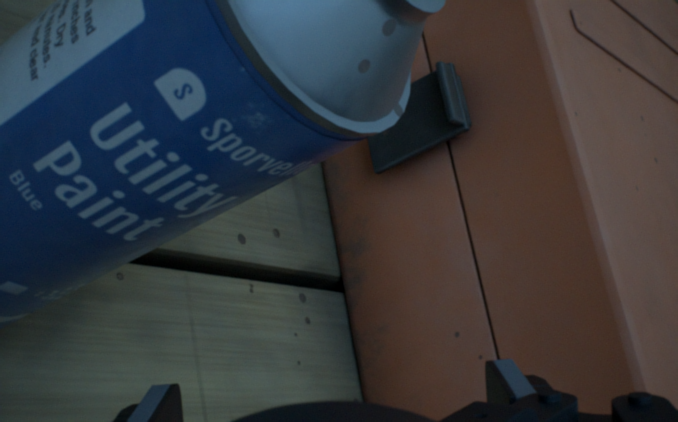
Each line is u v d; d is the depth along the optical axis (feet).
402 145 1.450
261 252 1.426
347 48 0.640
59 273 0.831
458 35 1.470
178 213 0.754
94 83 0.686
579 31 1.500
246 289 1.374
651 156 1.563
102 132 0.697
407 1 0.635
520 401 0.699
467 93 1.440
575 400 0.692
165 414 0.773
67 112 0.706
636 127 1.557
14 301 0.876
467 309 1.369
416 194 1.466
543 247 1.320
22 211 0.768
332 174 1.597
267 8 0.619
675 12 2.075
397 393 1.432
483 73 1.432
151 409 0.760
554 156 1.340
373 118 0.693
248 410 1.290
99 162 0.713
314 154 0.699
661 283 1.379
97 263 0.825
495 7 1.445
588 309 1.267
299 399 1.376
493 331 1.335
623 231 1.336
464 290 1.378
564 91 1.364
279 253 1.458
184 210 0.750
